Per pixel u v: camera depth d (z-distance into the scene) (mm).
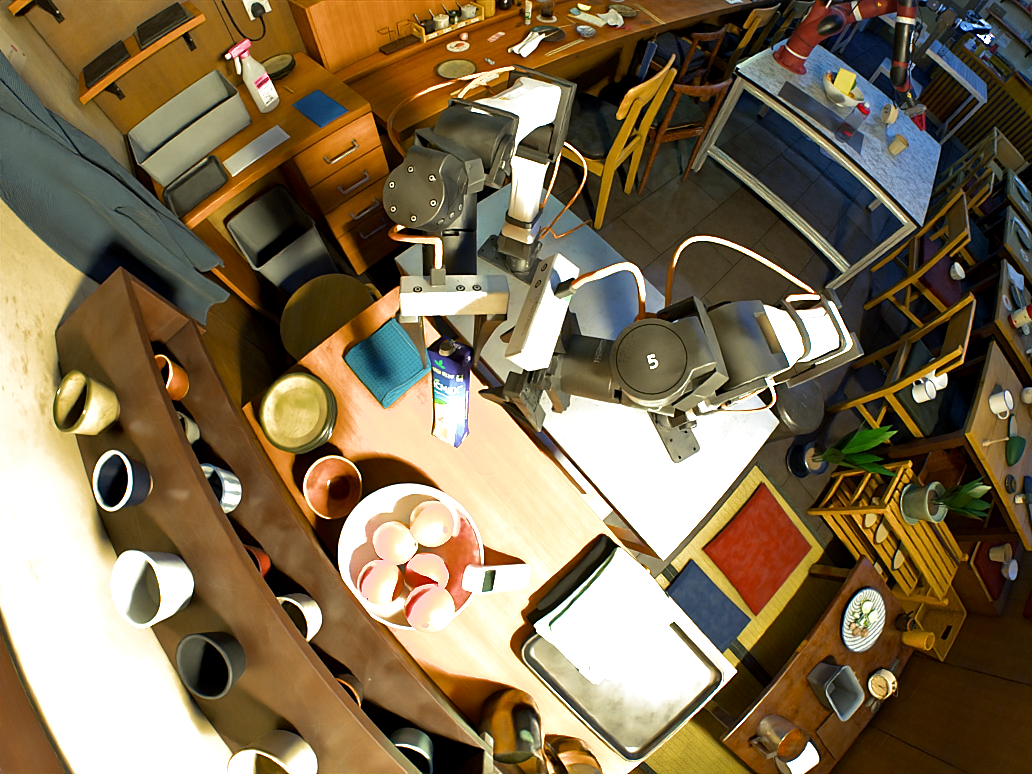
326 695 237
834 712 931
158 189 1015
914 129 1439
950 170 2148
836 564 1417
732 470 775
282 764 178
